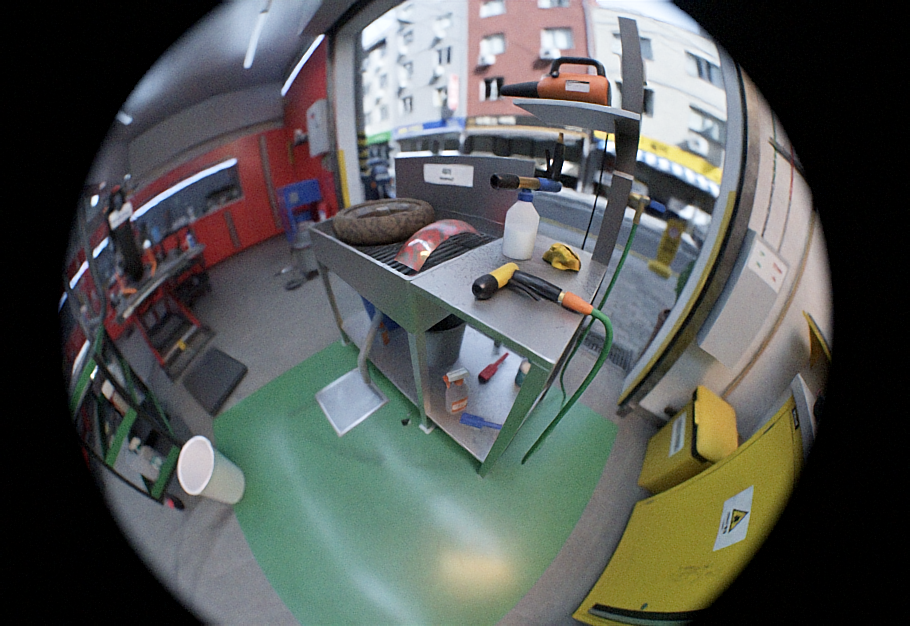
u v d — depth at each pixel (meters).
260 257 2.690
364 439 0.923
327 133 1.673
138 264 0.594
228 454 0.718
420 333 0.598
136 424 0.401
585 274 0.533
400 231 0.775
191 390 0.901
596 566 0.424
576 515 0.628
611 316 1.645
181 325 1.442
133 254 0.512
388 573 0.484
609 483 0.705
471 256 0.583
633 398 0.867
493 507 0.704
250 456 0.750
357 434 0.939
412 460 0.863
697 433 0.431
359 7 0.535
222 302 1.790
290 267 2.250
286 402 1.026
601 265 0.589
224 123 1.668
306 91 1.644
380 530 0.620
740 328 0.346
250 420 0.901
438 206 1.024
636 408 0.941
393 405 1.072
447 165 0.865
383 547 0.567
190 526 0.307
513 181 0.442
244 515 0.515
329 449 0.865
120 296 0.608
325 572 0.437
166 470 0.355
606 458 0.801
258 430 0.869
